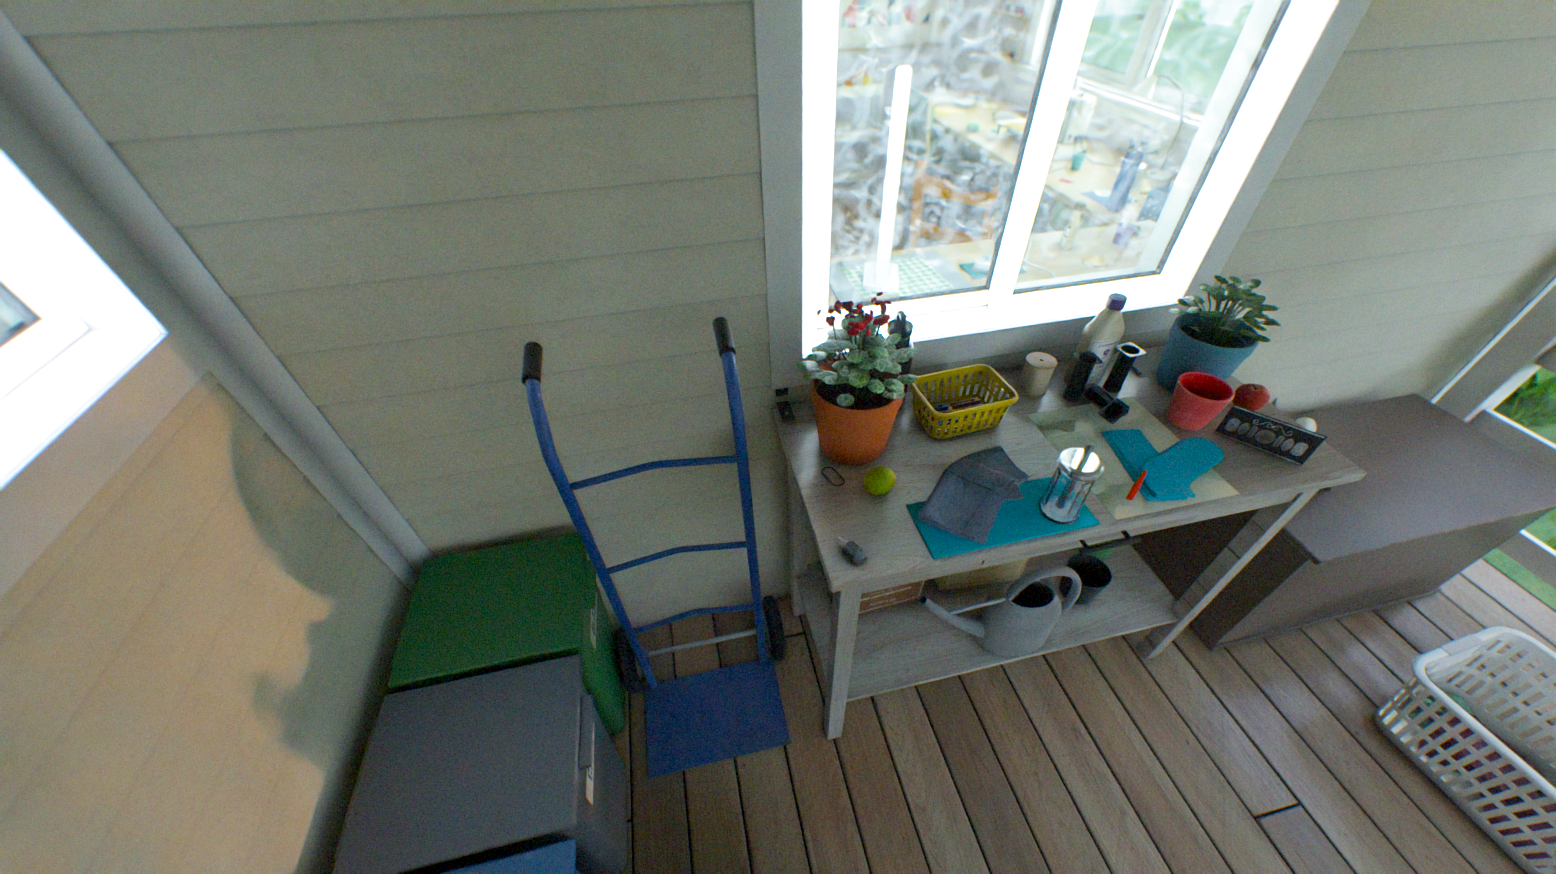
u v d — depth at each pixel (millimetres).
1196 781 1509
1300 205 1288
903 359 1073
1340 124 1169
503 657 1187
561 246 982
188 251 861
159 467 821
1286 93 1098
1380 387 1894
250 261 892
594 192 938
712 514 1565
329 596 1121
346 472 1197
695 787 1521
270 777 911
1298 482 1124
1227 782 1508
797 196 1013
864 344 1037
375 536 1301
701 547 1310
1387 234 1414
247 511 960
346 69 762
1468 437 1704
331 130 805
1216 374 1259
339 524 1192
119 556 743
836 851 1410
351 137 815
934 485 1137
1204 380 1238
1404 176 1301
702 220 1007
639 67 833
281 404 1061
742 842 1428
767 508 1600
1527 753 1524
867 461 1178
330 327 988
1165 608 1617
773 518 1642
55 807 630
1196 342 1231
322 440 1133
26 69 693
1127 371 1302
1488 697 1654
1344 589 1671
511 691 1134
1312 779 1507
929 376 1260
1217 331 1263
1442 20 1062
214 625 859
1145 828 1436
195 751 798
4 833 586
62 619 668
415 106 804
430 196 884
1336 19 1013
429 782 1015
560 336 1100
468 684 1146
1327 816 1445
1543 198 1454
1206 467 1150
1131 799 1481
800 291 1146
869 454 1160
